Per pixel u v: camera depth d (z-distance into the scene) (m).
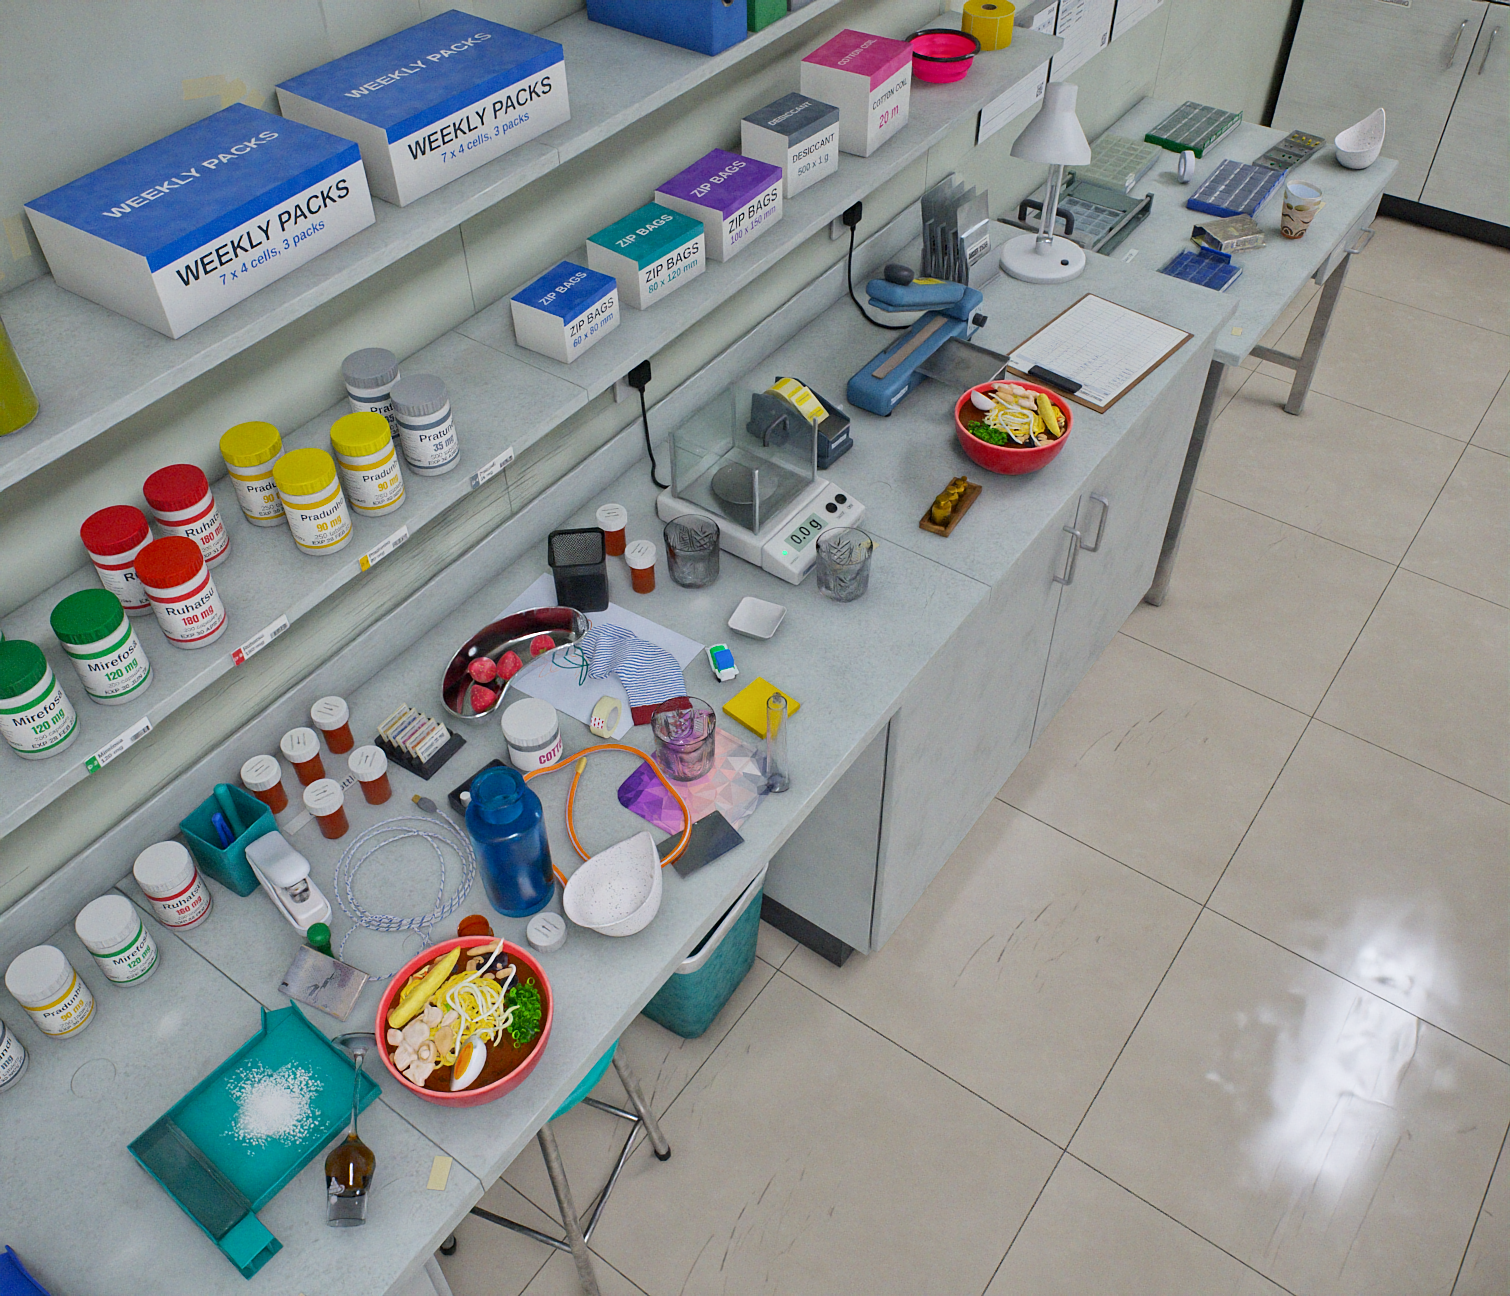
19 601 1.441
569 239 1.930
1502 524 3.479
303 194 1.279
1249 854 2.775
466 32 1.496
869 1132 2.377
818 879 2.453
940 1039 2.499
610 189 1.959
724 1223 2.271
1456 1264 2.203
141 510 1.521
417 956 1.523
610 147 1.921
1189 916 2.674
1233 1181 2.305
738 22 1.654
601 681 1.938
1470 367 3.970
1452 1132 2.358
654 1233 2.261
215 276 1.232
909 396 2.413
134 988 1.604
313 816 1.777
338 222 1.328
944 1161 2.338
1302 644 3.192
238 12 1.369
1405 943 2.623
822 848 2.380
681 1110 2.412
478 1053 1.418
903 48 2.108
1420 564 3.379
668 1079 2.453
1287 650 3.179
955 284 2.416
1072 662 2.817
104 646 1.285
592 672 1.929
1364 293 4.263
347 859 1.725
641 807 1.775
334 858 1.730
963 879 2.745
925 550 2.124
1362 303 4.222
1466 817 2.831
